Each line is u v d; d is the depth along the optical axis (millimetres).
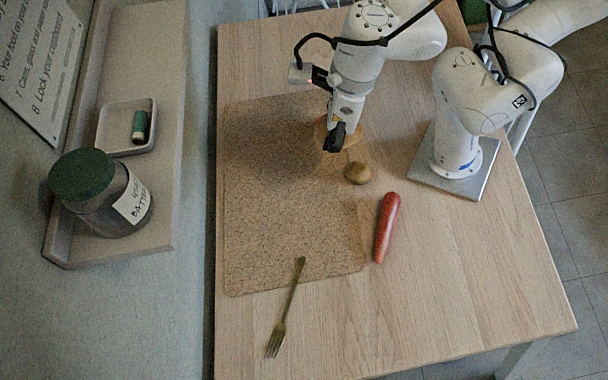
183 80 733
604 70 2306
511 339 946
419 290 997
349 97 793
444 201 1105
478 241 1054
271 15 2510
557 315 970
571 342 1656
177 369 827
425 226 1073
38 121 576
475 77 867
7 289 491
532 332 953
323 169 1146
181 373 839
